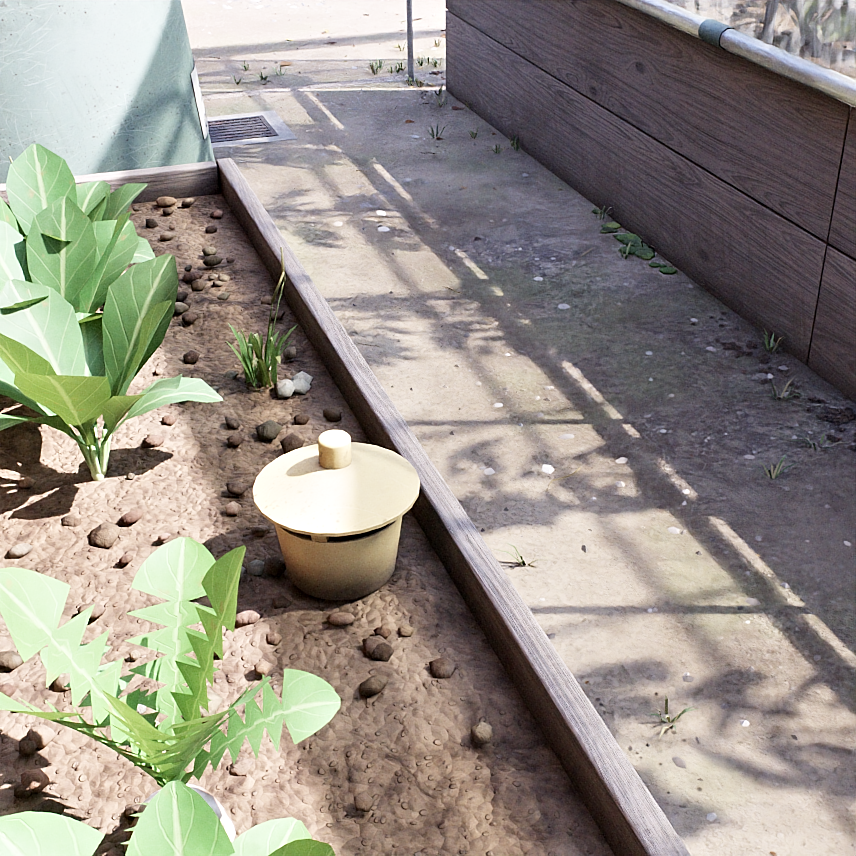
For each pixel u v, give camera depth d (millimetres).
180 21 1884
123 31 1754
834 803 1316
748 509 1775
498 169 3025
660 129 2471
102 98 1758
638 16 2478
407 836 757
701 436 1948
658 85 2449
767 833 1283
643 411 2017
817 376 2109
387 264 2541
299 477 919
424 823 766
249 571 969
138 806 770
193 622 737
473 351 2205
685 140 2388
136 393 1234
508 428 1975
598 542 1710
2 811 779
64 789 799
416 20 4338
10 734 833
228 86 3662
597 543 1708
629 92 2565
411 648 895
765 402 2036
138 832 564
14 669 887
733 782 1340
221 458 1128
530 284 2449
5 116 1717
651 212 2563
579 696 800
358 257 2574
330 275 2497
